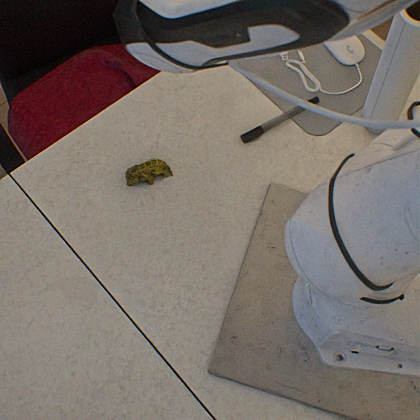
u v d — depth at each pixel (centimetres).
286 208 101.2
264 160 105.9
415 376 89.8
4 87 142.9
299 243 59.8
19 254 99.6
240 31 49.5
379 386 89.8
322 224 58.3
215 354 91.9
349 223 57.1
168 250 99.5
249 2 46.5
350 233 57.0
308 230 59.0
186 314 95.3
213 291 96.7
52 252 99.6
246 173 105.0
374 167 57.0
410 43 88.1
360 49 113.3
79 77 143.1
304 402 89.1
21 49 136.6
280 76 112.6
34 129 137.0
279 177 104.6
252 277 96.6
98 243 100.2
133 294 96.7
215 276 97.7
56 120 138.1
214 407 89.7
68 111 139.0
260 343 92.5
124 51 146.3
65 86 141.8
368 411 88.4
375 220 55.8
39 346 93.6
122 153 106.8
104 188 104.1
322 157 106.0
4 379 91.7
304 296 90.4
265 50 52.0
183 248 99.7
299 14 44.5
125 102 111.0
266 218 100.6
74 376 91.8
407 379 90.1
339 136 107.7
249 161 105.9
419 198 52.6
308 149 106.7
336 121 108.6
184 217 101.8
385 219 55.2
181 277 97.7
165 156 106.5
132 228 101.2
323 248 58.0
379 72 96.7
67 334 94.3
